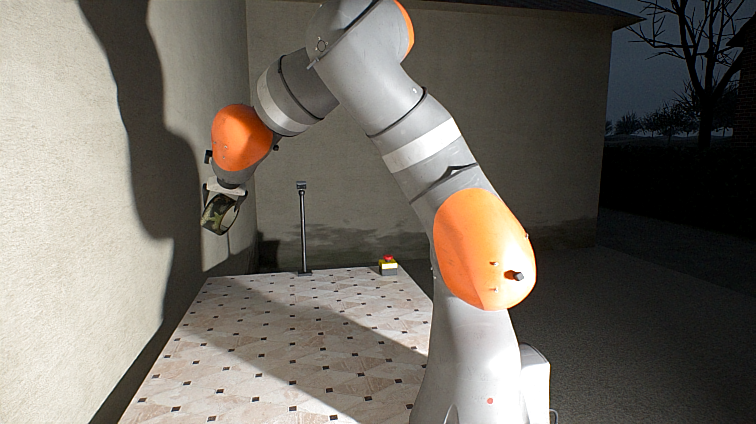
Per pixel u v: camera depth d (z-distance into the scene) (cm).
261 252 418.5
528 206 471.5
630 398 202.3
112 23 98.5
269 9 380.6
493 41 429.4
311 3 387.1
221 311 131.5
